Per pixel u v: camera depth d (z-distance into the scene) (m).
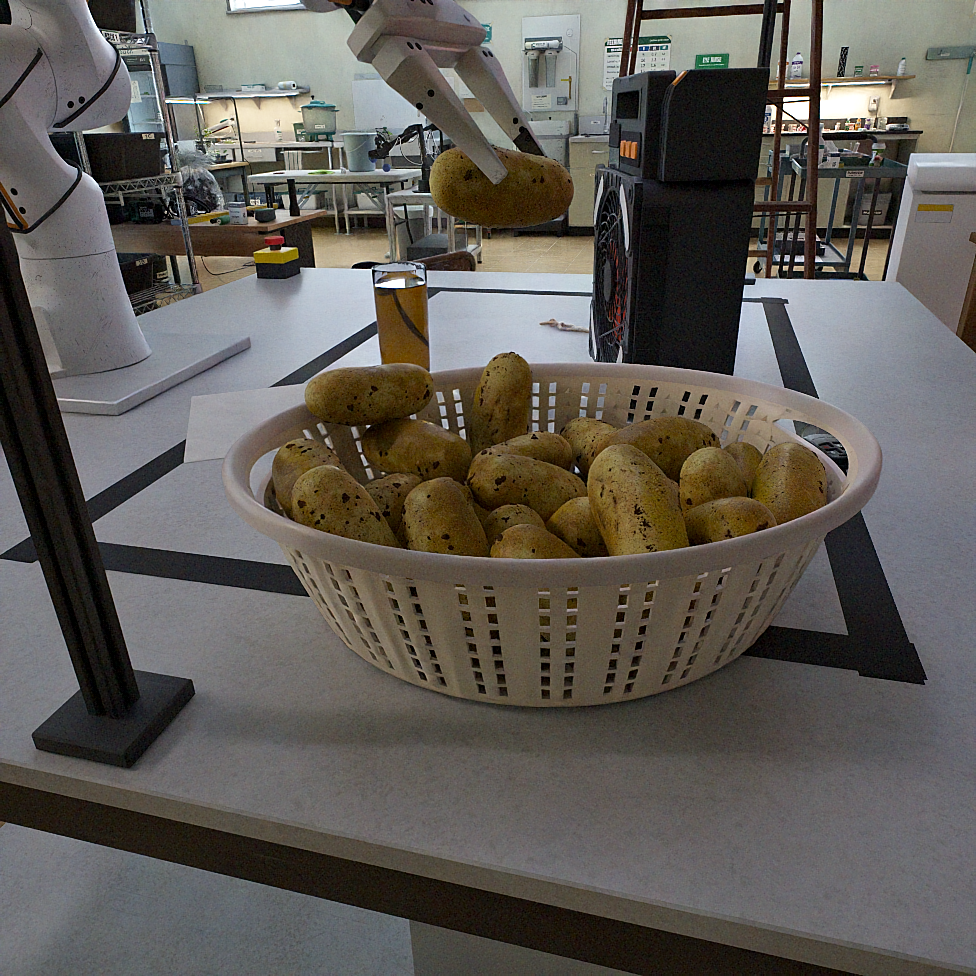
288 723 0.425
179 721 0.428
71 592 0.379
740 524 0.395
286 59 8.139
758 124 0.698
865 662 0.458
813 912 0.318
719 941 0.323
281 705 0.438
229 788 0.384
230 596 0.540
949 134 7.018
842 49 6.804
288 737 0.415
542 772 0.389
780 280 1.468
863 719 0.416
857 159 4.286
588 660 0.396
